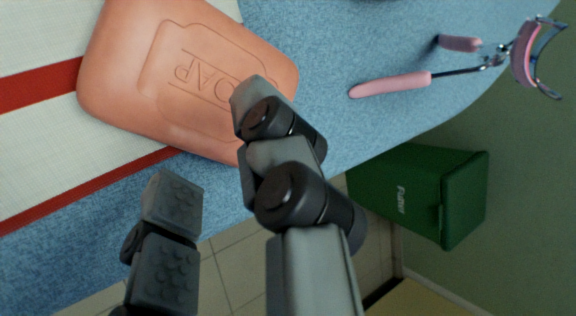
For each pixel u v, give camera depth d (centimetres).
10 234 13.5
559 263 117.7
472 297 155.0
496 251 136.4
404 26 24.1
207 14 13.1
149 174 16.1
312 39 19.7
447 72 19.6
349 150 23.8
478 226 139.2
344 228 5.7
